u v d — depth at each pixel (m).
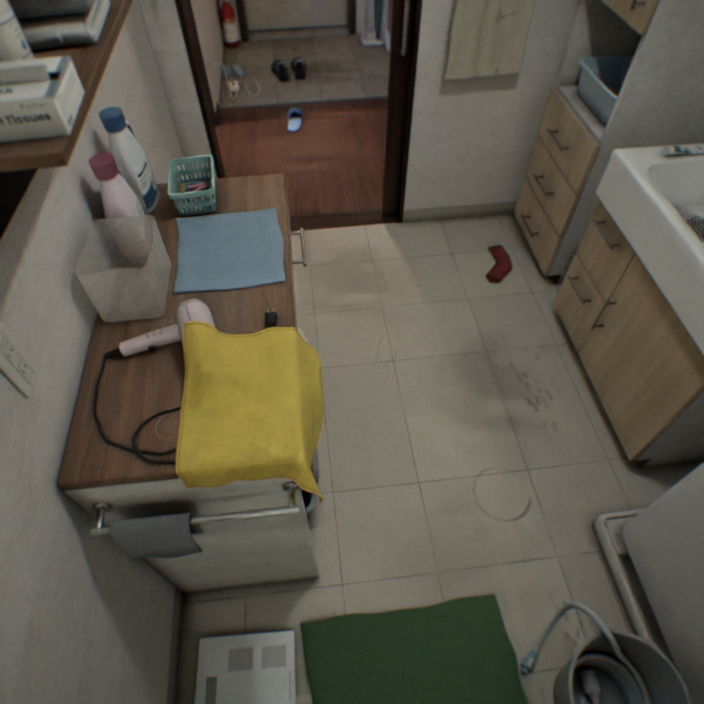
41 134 0.644
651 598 1.442
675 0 1.438
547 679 1.429
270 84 3.579
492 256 2.481
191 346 1.010
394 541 1.670
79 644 0.933
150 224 1.336
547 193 2.144
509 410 1.961
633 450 1.719
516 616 1.529
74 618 0.926
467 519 1.710
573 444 1.870
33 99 0.610
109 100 1.368
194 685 1.433
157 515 1.063
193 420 0.977
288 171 2.933
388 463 1.836
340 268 2.444
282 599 1.568
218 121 3.271
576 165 1.940
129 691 1.124
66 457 0.936
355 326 2.225
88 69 0.764
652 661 1.282
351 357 2.124
